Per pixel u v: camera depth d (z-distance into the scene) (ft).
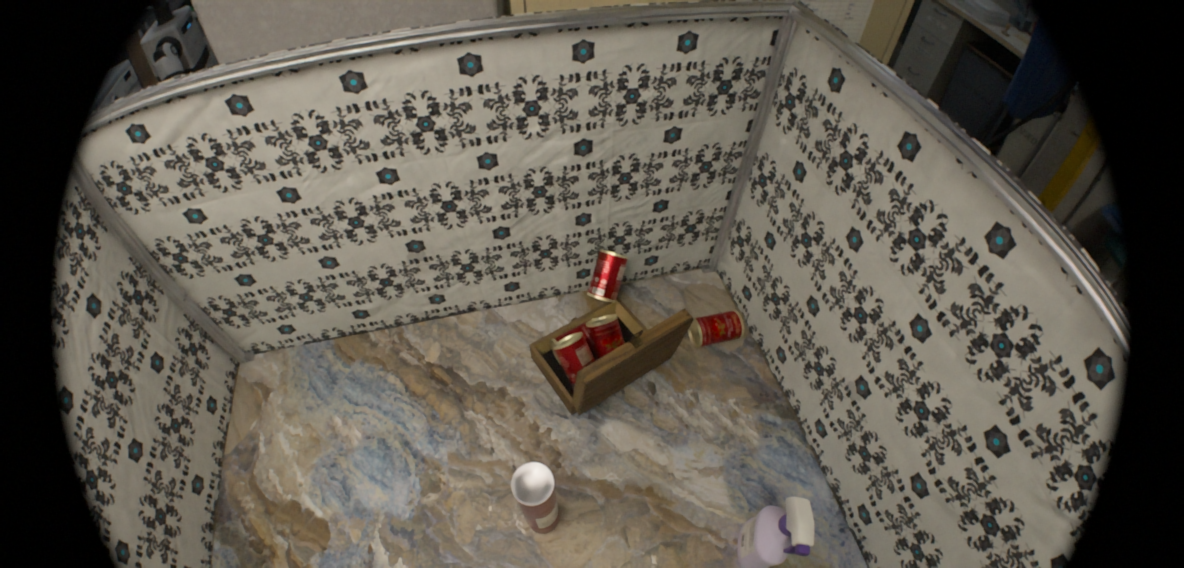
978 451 1.883
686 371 3.624
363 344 3.734
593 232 3.557
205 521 2.776
